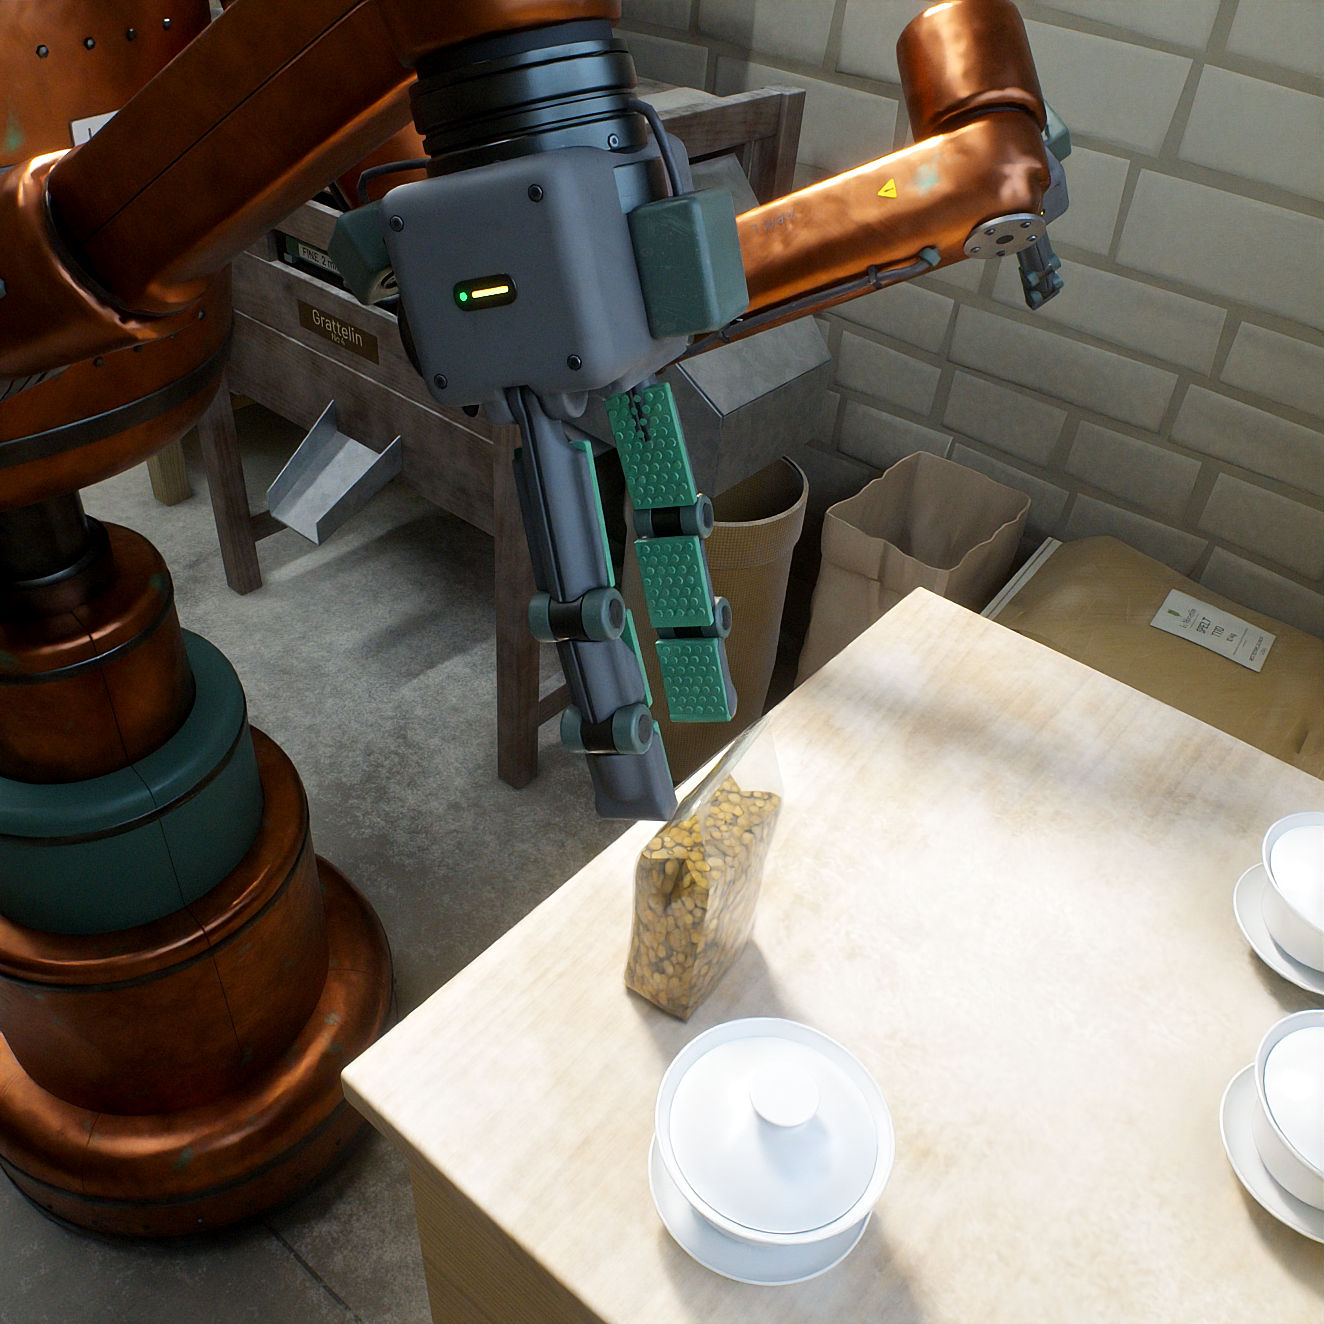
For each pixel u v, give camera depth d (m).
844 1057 0.490
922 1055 0.565
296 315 1.771
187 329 0.791
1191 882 0.668
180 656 1.048
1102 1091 0.555
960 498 1.845
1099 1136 0.534
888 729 0.756
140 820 1.002
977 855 0.672
